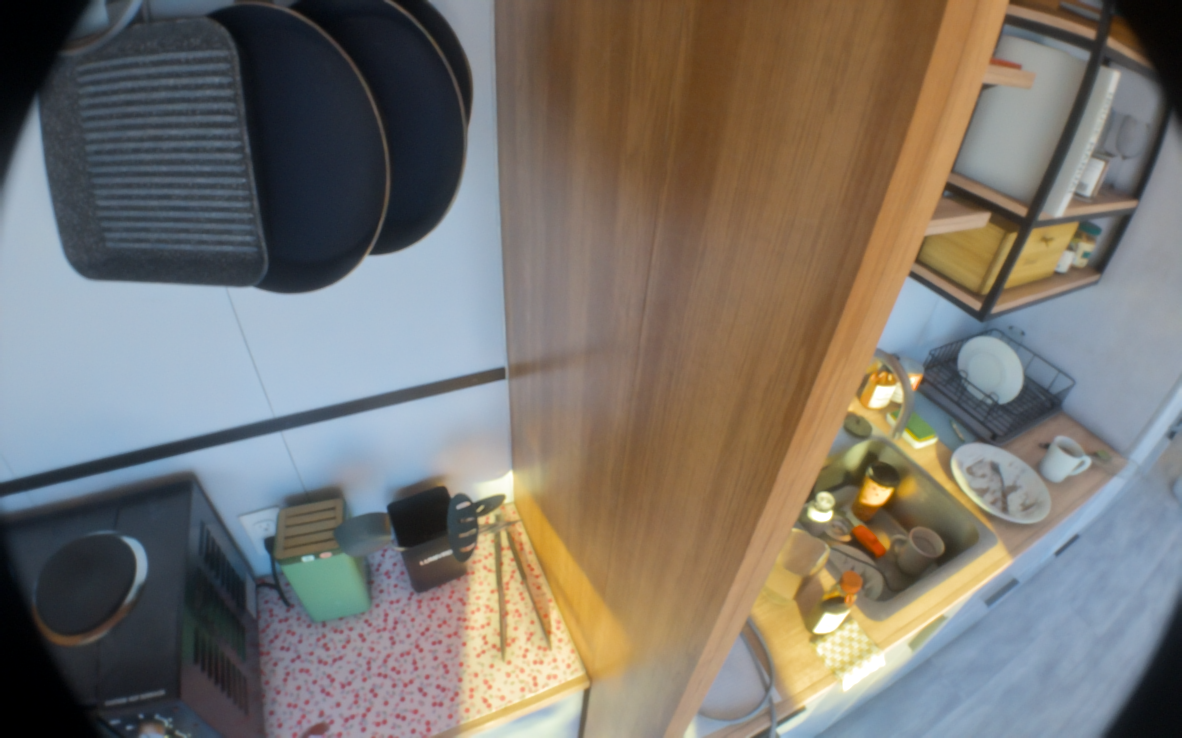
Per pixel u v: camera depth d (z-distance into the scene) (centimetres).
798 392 29.3
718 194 31.9
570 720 100.6
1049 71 90.6
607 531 63.5
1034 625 192.9
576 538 76.6
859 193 23.0
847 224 24.0
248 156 45.8
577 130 47.6
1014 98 98.4
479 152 70.6
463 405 94.5
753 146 28.3
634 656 64.5
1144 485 255.8
